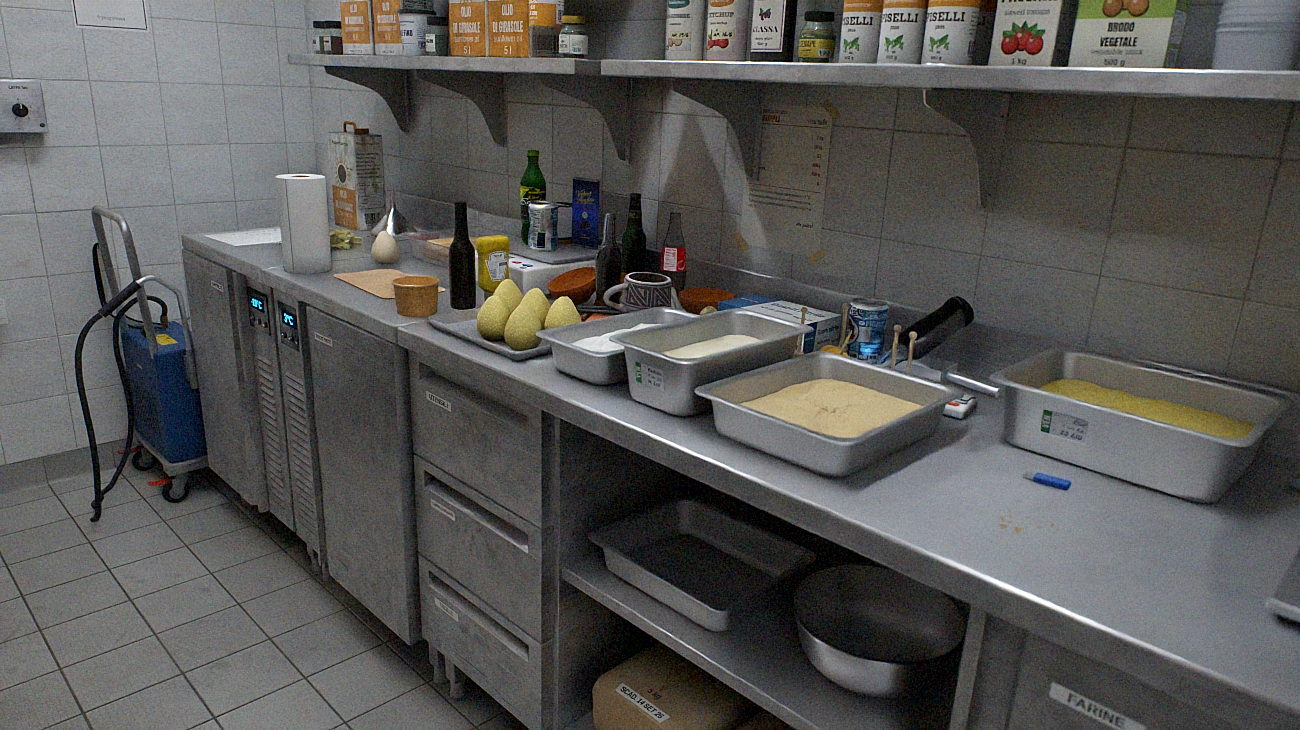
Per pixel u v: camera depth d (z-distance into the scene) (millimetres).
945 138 1550
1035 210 1462
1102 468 1172
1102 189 1382
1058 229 1441
